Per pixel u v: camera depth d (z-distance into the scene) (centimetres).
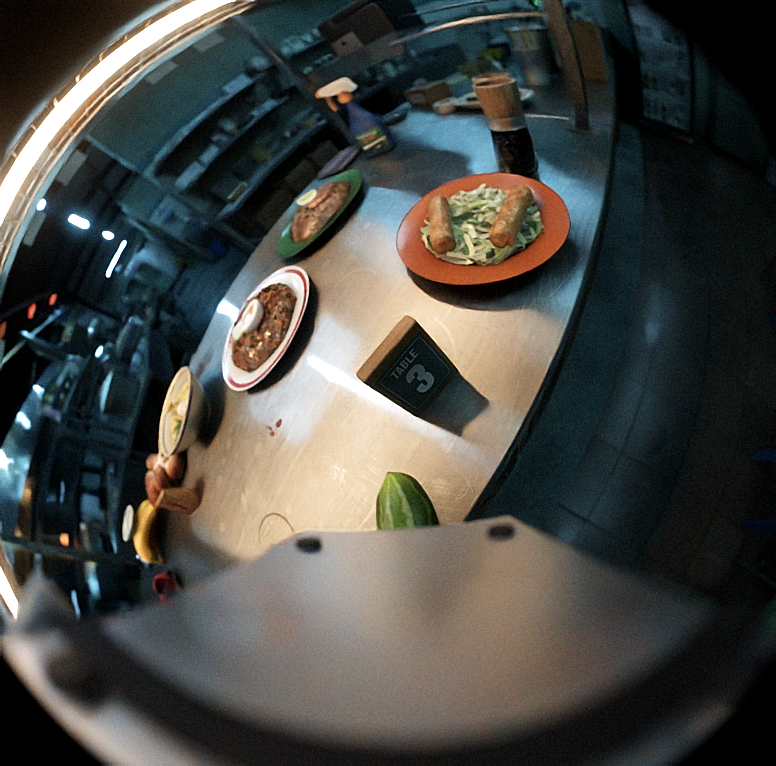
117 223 420.9
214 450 40.7
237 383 38.2
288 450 31.2
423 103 50.7
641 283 84.5
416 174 36.8
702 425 58.8
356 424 27.5
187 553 39.5
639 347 81.5
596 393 88.2
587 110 18.5
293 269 39.8
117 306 553.0
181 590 37.7
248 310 35.6
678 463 62.3
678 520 55.7
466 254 25.8
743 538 30.1
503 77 15.1
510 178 24.8
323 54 107.0
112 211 355.3
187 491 38.9
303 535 6.1
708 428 56.7
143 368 138.1
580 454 85.8
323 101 41.4
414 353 19.5
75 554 32.2
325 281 37.6
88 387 147.9
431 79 140.3
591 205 20.7
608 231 97.0
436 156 36.5
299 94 131.5
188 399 36.6
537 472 92.3
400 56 147.2
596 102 22.5
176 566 41.6
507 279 23.9
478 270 23.8
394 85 127.8
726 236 50.5
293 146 127.3
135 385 146.6
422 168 36.8
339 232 40.7
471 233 24.9
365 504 24.4
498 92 15.0
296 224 42.1
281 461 31.4
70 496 312.2
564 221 20.1
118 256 480.6
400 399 21.5
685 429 63.5
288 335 34.9
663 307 77.0
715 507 46.0
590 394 89.4
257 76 82.5
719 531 41.0
